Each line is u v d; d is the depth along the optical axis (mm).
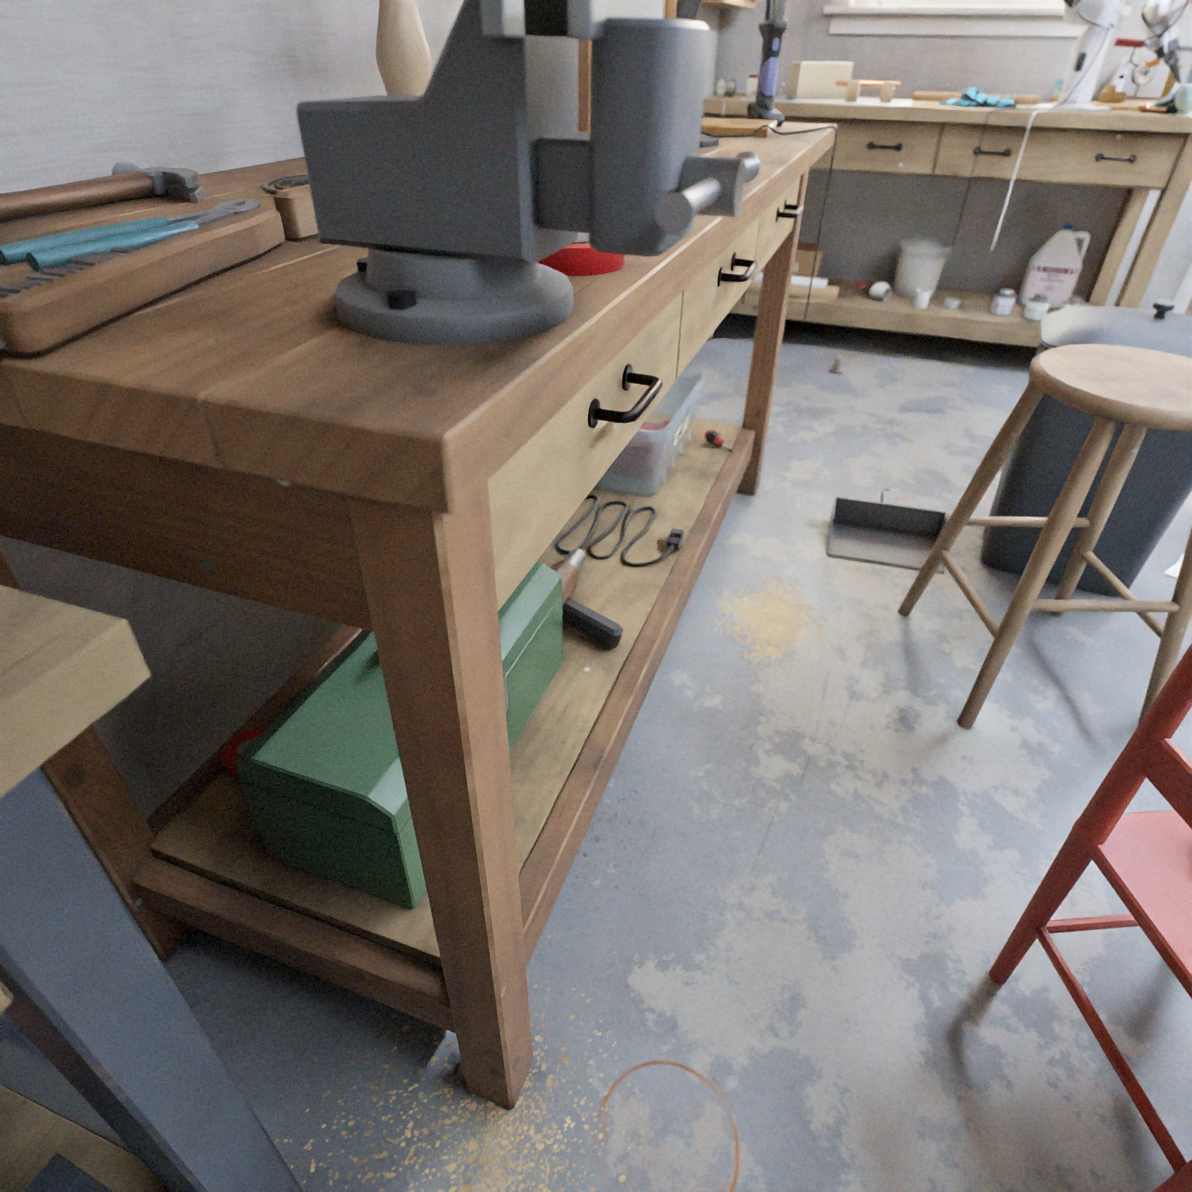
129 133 866
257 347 423
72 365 396
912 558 1904
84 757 852
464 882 641
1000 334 2924
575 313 486
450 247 428
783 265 1798
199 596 1113
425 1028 985
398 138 404
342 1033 978
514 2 347
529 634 1080
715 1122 903
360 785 809
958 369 3044
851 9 2913
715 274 1037
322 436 353
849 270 3459
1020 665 1583
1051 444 1650
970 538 1992
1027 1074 951
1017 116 2499
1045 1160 877
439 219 421
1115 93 2603
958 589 1803
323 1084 930
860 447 2436
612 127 366
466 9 360
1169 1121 911
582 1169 864
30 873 408
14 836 395
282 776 830
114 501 534
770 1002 1018
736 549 1932
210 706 1182
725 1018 1000
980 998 1026
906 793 1307
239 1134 651
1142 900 795
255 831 990
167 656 1080
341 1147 878
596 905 1129
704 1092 929
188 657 1117
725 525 2028
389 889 893
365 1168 862
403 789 823
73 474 533
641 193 378
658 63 346
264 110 1039
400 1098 919
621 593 1430
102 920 461
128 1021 499
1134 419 1120
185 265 506
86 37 800
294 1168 861
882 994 1029
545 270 499
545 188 408
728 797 1294
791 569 1862
